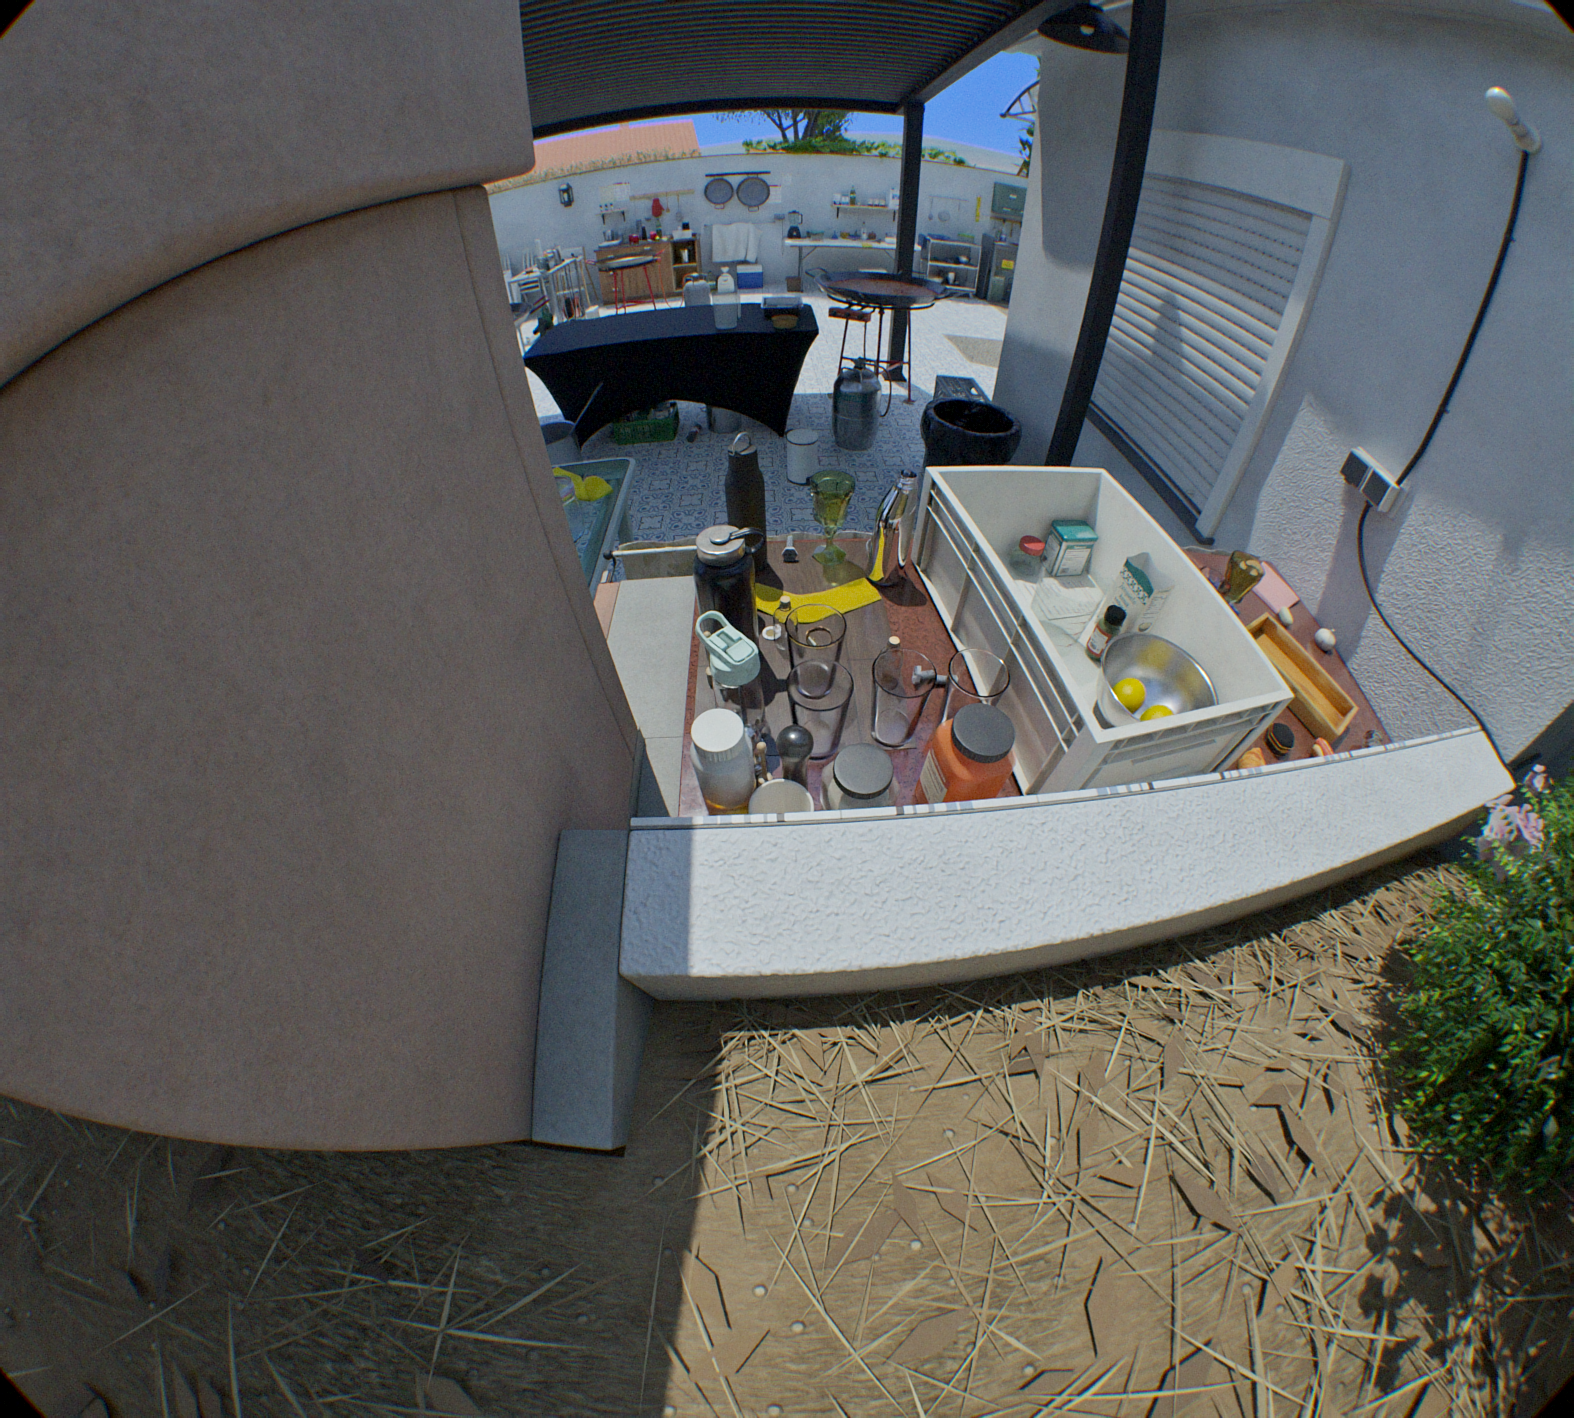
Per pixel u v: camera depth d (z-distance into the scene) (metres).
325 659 0.212
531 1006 0.397
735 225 5.989
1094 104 1.241
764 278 6.732
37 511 0.057
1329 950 0.451
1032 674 0.725
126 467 0.090
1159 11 0.520
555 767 0.515
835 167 5.406
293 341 0.158
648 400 3.146
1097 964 0.535
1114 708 0.768
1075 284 1.882
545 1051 0.384
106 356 0.067
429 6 0.105
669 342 2.826
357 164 0.129
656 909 0.466
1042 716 0.720
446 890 0.305
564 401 3.096
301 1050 0.156
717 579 0.776
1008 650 0.770
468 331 0.314
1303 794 0.513
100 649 0.089
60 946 0.060
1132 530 0.920
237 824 0.150
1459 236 0.304
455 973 0.298
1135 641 0.845
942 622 1.007
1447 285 0.398
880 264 6.583
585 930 0.452
